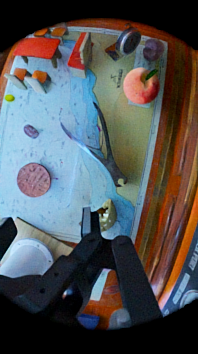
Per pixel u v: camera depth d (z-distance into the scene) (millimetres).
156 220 356
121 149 341
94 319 370
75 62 269
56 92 330
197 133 166
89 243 80
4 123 336
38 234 349
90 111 334
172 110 332
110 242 85
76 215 356
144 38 316
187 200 168
